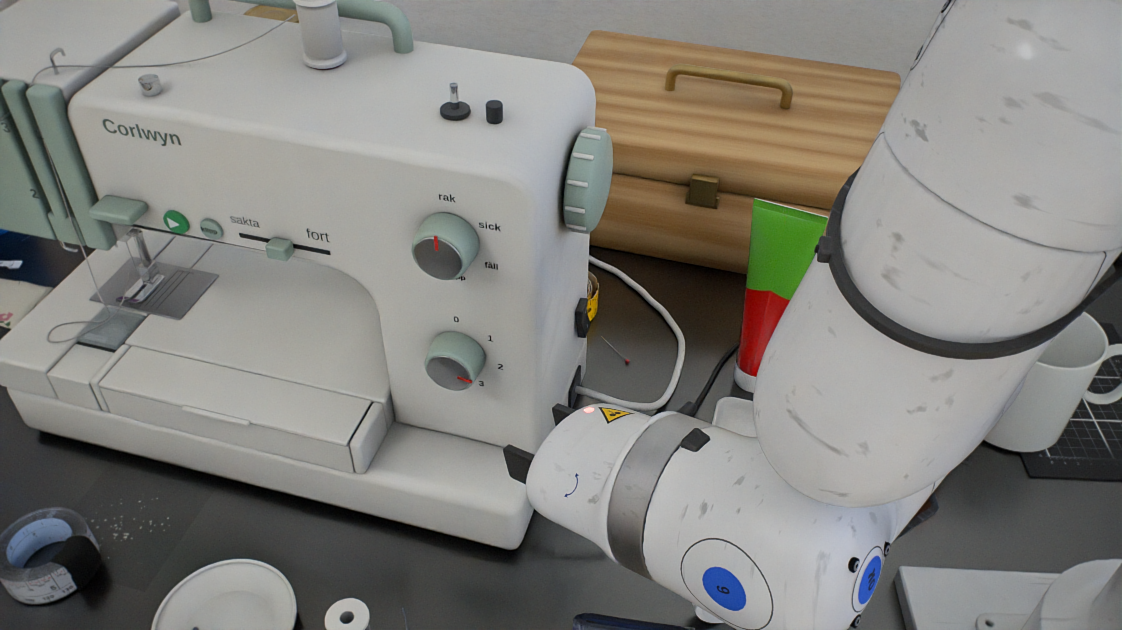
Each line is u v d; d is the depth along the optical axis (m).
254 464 0.678
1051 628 0.532
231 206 0.581
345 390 0.664
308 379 0.671
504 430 0.650
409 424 0.677
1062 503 0.709
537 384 0.614
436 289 0.579
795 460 0.332
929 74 0.266
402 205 0.542
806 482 0.335
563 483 0.445
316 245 0.583
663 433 0.427
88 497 0.698
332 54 0.581
